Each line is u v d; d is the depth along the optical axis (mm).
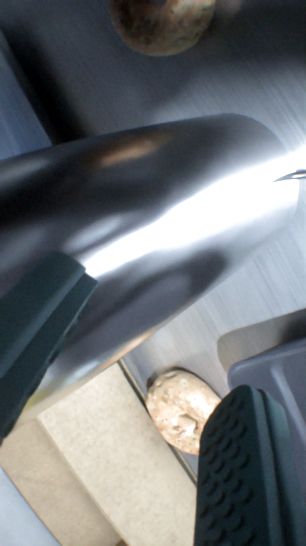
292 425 330
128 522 377
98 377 417
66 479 593
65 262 77
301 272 292
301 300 300
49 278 69
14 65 375
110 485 383
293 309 306
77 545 554
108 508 373
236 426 77
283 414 81
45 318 59
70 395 395
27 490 549
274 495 56
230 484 63
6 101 394
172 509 407
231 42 260
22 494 544
